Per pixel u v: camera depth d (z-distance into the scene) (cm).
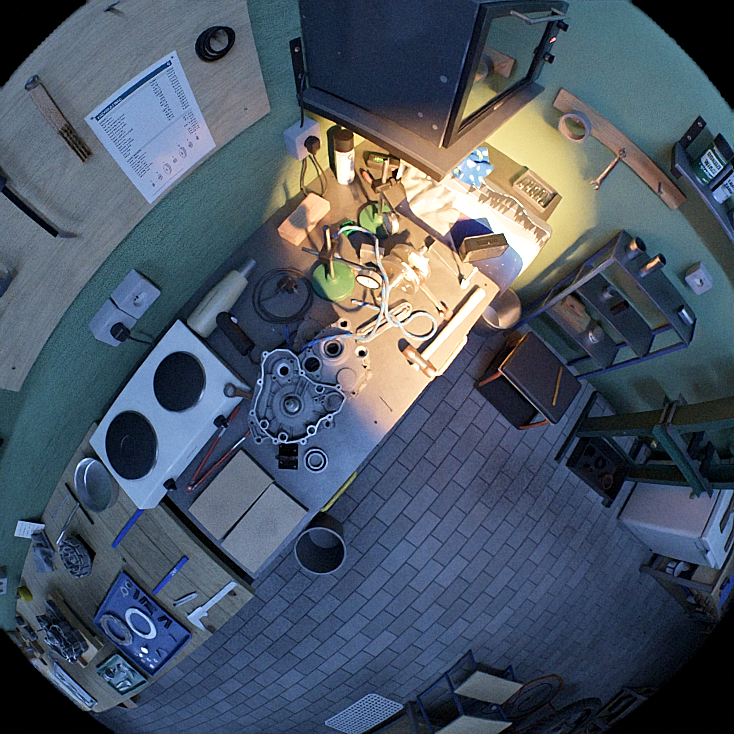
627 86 48.4
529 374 138.2
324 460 81.5
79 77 22.6
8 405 48.1
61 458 75.9
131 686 59.9
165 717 116.6
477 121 59.6
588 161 81.6
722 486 79.2
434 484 166.5
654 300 84.8
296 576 155.2
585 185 90.1
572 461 162.3
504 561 156.8
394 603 152.2
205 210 72.9
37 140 24.4
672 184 60.1
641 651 127.6
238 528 75.3
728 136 26.1
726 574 63.5
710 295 73.1
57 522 74.9
